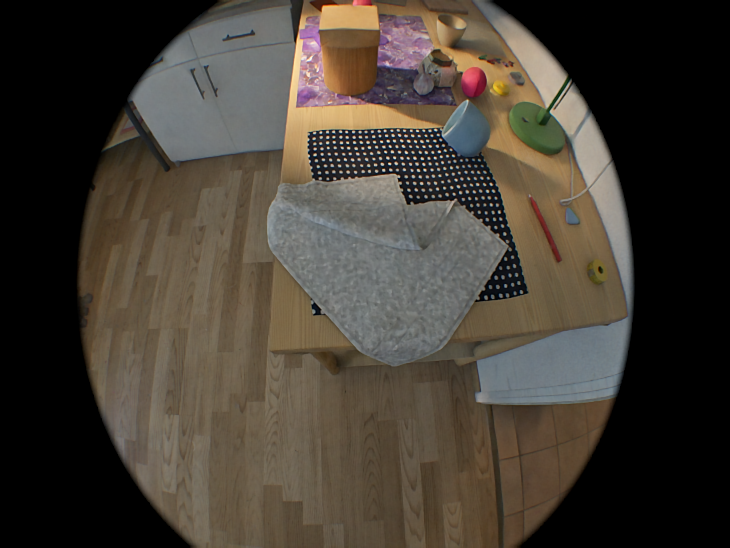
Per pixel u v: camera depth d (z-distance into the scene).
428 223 0.485
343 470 1.113
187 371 1.246
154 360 1.258
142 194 1.638
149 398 1.191
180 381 1.228
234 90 1.288
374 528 1.029
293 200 0.480
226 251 1.482
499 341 0.876
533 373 0.802
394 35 0.740
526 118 0.583
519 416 1.187
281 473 1.102
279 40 1.097
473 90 0.596
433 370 1.267
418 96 0.627
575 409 1.187
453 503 1.061
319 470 1.111
